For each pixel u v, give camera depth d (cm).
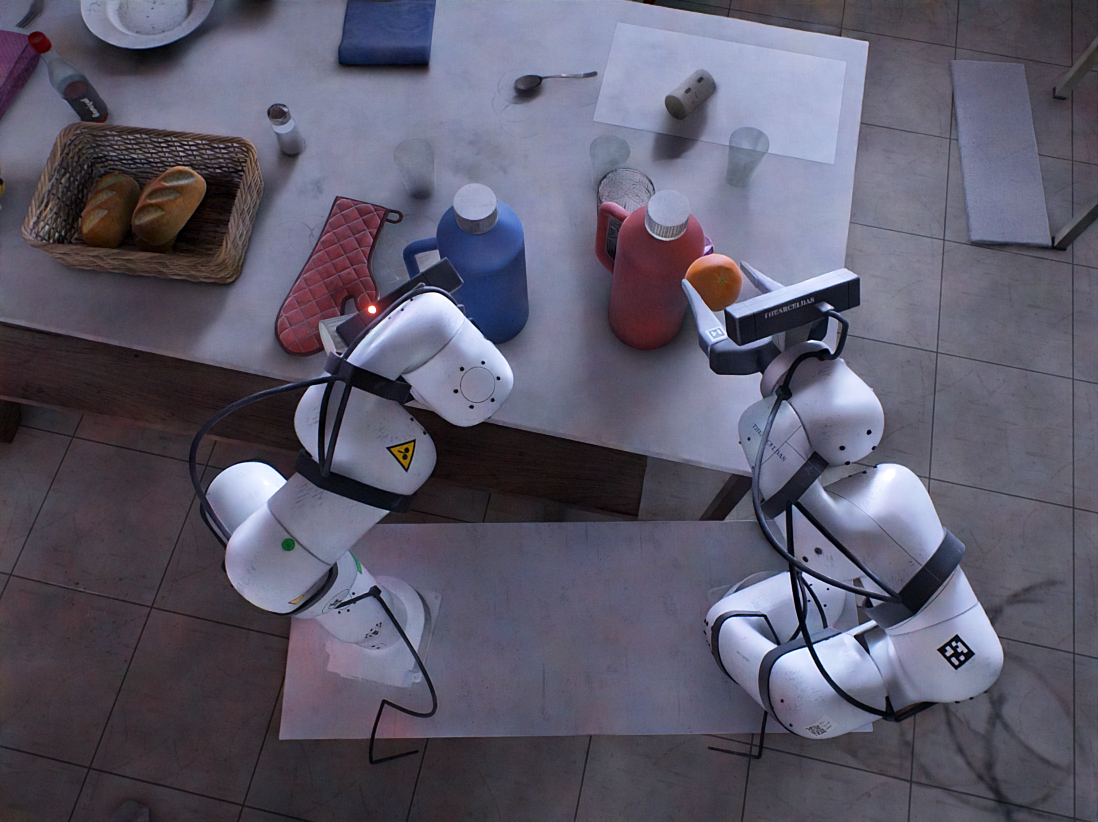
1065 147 222.5
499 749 168.0
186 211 116.5
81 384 148.1
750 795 165.5
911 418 194.4
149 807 163.6
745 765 167.5
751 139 130.5
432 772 166.4
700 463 112.2
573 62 135.7
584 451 144.6
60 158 119.1
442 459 143.9
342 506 66.7
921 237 212.1
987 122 223.9
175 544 182.2
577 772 166.7
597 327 118.6
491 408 69.9
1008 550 183.6
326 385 65.1
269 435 145.1
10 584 178.7
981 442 192.5
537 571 121.9
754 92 133.8
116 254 112.1
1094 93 229.1
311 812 163.6
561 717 114.8
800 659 75.2
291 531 65.9
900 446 192.0
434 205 125.7
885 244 211.2
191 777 165.6
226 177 126.1
